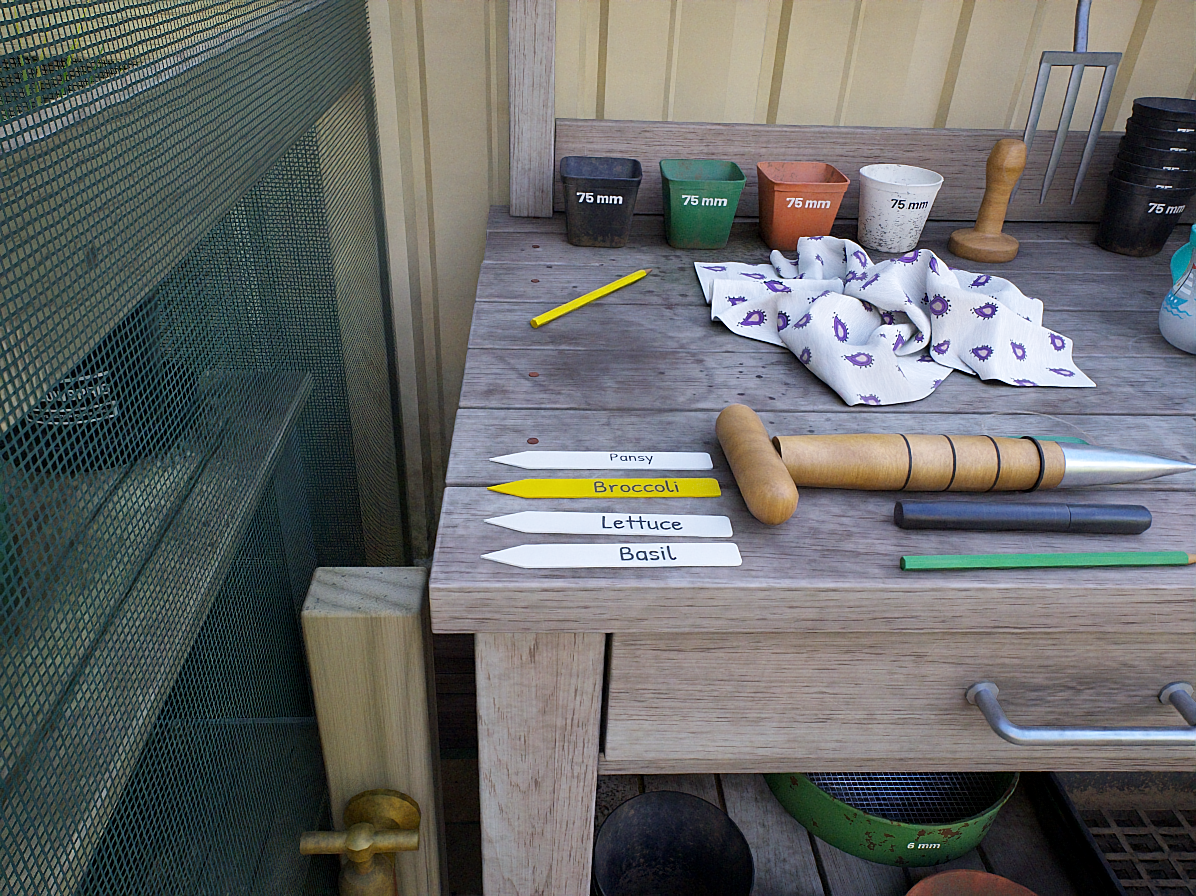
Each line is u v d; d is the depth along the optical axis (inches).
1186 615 18.10
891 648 19.14
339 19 27.23
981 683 19.71
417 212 40.89
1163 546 18.78
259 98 19.01
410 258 41.04
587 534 18.32
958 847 40.02
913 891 37.42
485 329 26.83
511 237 34.14
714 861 33.62
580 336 26.67
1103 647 19.41
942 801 42.63
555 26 32.76
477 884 48.71
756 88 37.64
